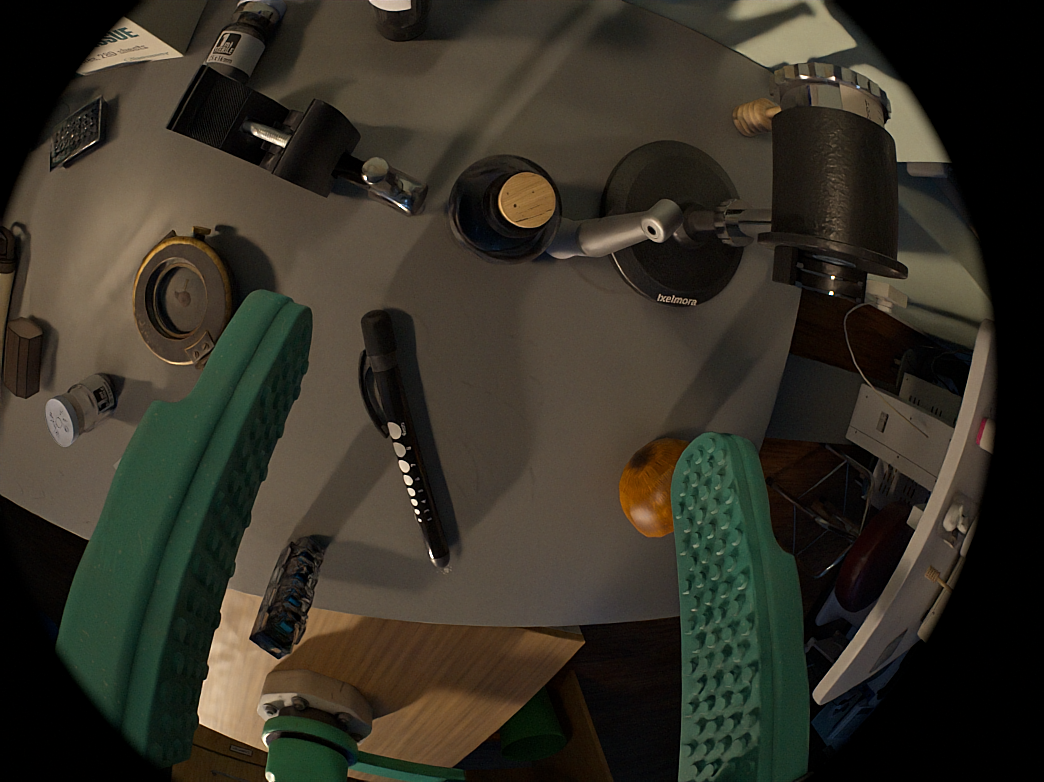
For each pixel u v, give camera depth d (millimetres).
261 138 169
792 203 107
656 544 282
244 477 57
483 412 240
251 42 150
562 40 190
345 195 202
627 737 1682
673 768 1977
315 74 181
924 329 1050
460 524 258
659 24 189
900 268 87
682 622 73
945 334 902
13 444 202
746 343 249
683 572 79
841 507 1418
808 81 91
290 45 173
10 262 157
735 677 54
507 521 261
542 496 259
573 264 225
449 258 217
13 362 165
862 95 80
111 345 201
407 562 261
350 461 239
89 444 214
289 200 198
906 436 898
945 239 315
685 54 196
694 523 81
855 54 132
